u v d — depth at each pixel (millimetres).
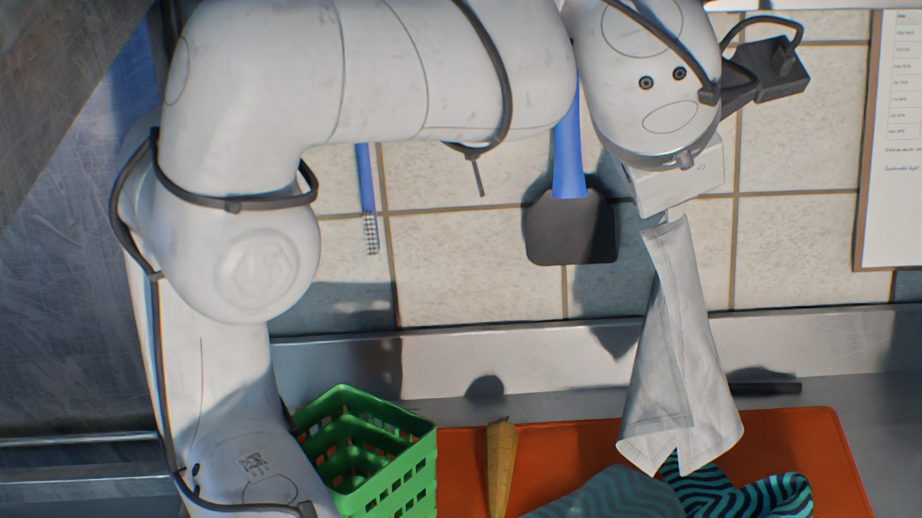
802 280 1260
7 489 1205
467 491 1173
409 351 1261
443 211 1196
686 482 1158
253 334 775
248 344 774
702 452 1008
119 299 1165
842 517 1128
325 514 723
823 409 1257
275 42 554
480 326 1261
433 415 1271
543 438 1234
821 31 1111
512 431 1199
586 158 1172
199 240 584
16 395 1219
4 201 662
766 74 759
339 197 1180
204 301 600
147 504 1307
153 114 670
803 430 1231
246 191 583
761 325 1267
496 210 1198
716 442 1015
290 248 603
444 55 596
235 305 604
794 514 1086
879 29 1099
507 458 1172
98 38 830
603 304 1263
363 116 592
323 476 1097
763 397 1279
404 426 1058
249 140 568
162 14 1065
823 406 1261
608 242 1182
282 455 751
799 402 1270
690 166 740
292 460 751
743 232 1225
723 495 1124
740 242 1232
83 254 1135
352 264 1221
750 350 1283
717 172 803
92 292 1159
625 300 1262
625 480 1163
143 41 1024
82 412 1236
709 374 988
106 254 1137
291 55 558
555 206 1159
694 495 1141
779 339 1277
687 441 994
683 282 931
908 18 1093
